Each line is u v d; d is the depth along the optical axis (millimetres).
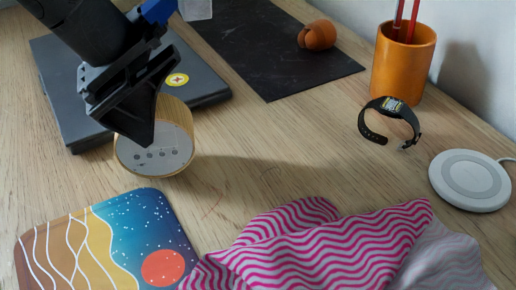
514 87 545
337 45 747
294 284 380
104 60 392
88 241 446
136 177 518
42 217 471
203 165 532
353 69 684
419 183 505
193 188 504
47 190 502
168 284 410
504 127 581
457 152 528
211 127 586
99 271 419
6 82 681
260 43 748
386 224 435
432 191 495
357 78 670
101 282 410
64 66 664
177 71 644
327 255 411
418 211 453
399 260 401
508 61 540
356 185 505
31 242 444
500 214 467
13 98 646
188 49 693
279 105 620
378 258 404
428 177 512
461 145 553
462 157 520
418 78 578
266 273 383
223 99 621
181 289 381
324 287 390
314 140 564
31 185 508
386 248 411
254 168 527
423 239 443
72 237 450
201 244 446
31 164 536
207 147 556
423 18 647
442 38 628
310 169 525
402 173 518
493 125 597
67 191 501
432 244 424
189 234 456
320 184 507
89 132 543
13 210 479
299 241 420
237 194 497
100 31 374
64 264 424
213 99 612
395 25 572
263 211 478
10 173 523
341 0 807
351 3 785
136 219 469
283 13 836
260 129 581
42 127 591
